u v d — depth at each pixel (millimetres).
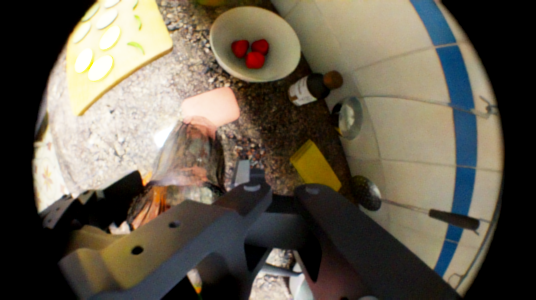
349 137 333
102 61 170
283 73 299
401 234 372
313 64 372
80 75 153
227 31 273
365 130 352
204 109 268
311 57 363
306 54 369
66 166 172
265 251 53
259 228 52
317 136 398
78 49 129
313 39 323
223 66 252
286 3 301
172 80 263
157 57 237
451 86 137
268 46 301
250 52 285
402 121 258
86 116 191
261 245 54
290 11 314
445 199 220
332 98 387
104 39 158
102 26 142
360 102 307
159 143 266
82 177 196
